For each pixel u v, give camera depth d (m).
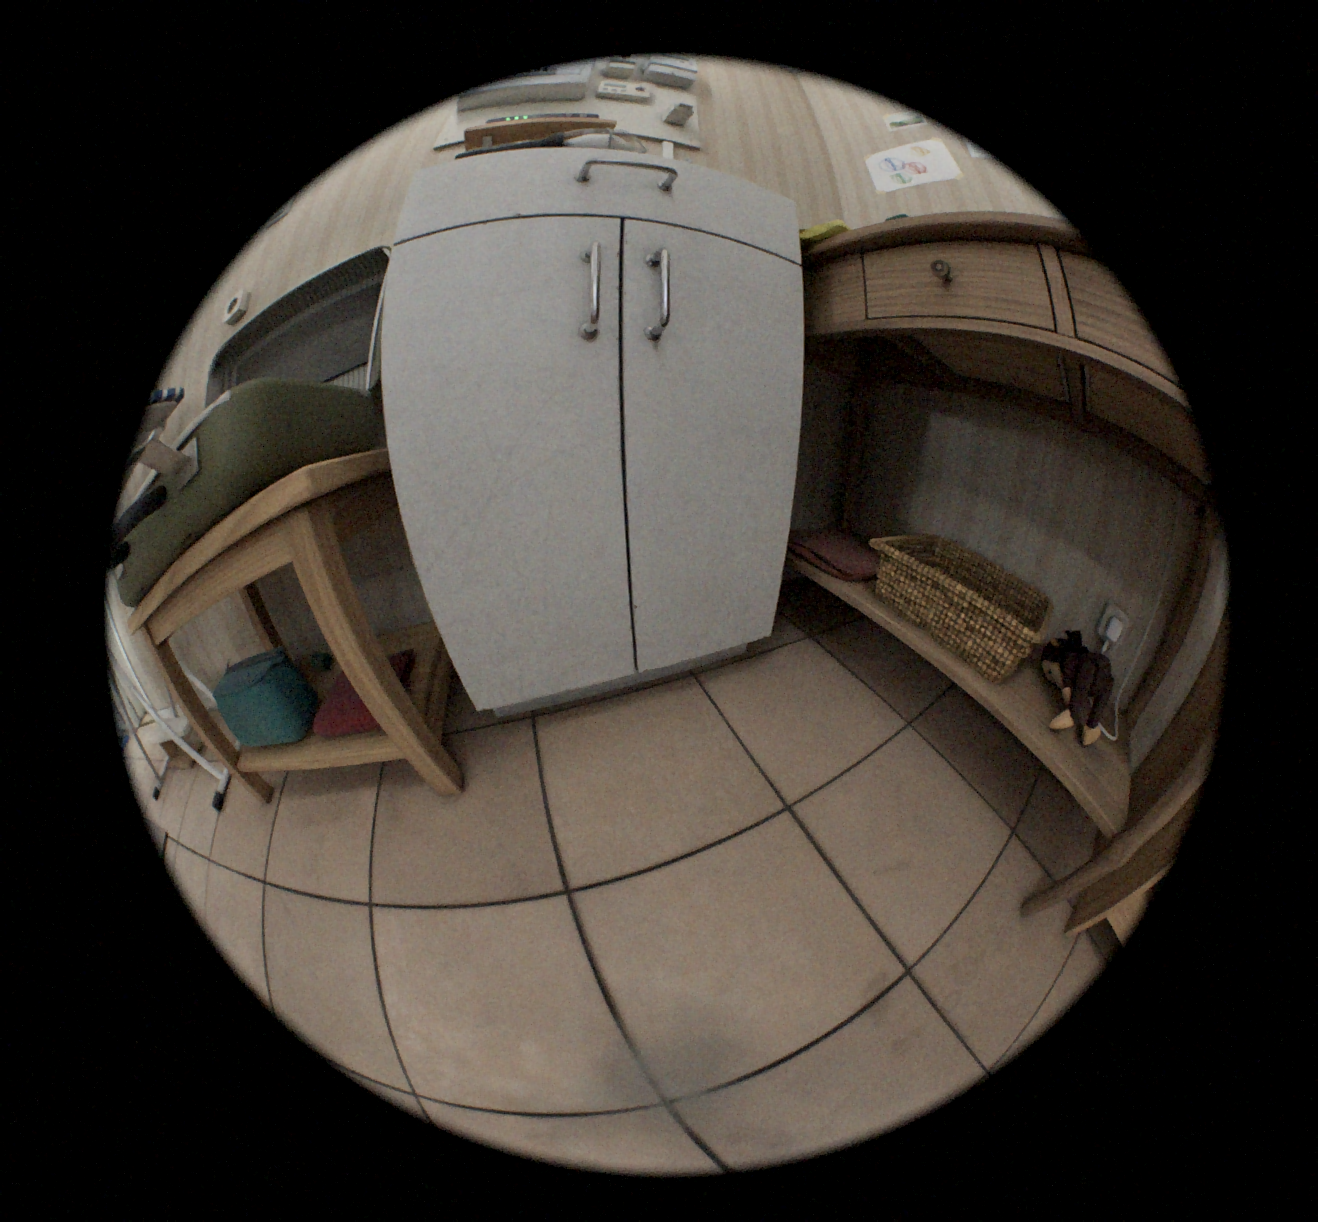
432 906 0.217
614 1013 0.151
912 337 0.290
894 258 0.162
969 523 0.507
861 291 0.237
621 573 0.394
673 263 0.213
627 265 0.203
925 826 0.304
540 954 0.203
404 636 0.514
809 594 0.870
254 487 0.097
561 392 0.263
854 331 0.285
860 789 0.380
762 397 0.338
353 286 0.163
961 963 0.110
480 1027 0.097
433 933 0.187
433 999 0.107
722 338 0.282
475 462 0.264
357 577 0.470
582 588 0.384
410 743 0.297
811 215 0.337
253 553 0.128
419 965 0.140
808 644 0.677
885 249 0.162
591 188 0.123
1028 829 0.221
